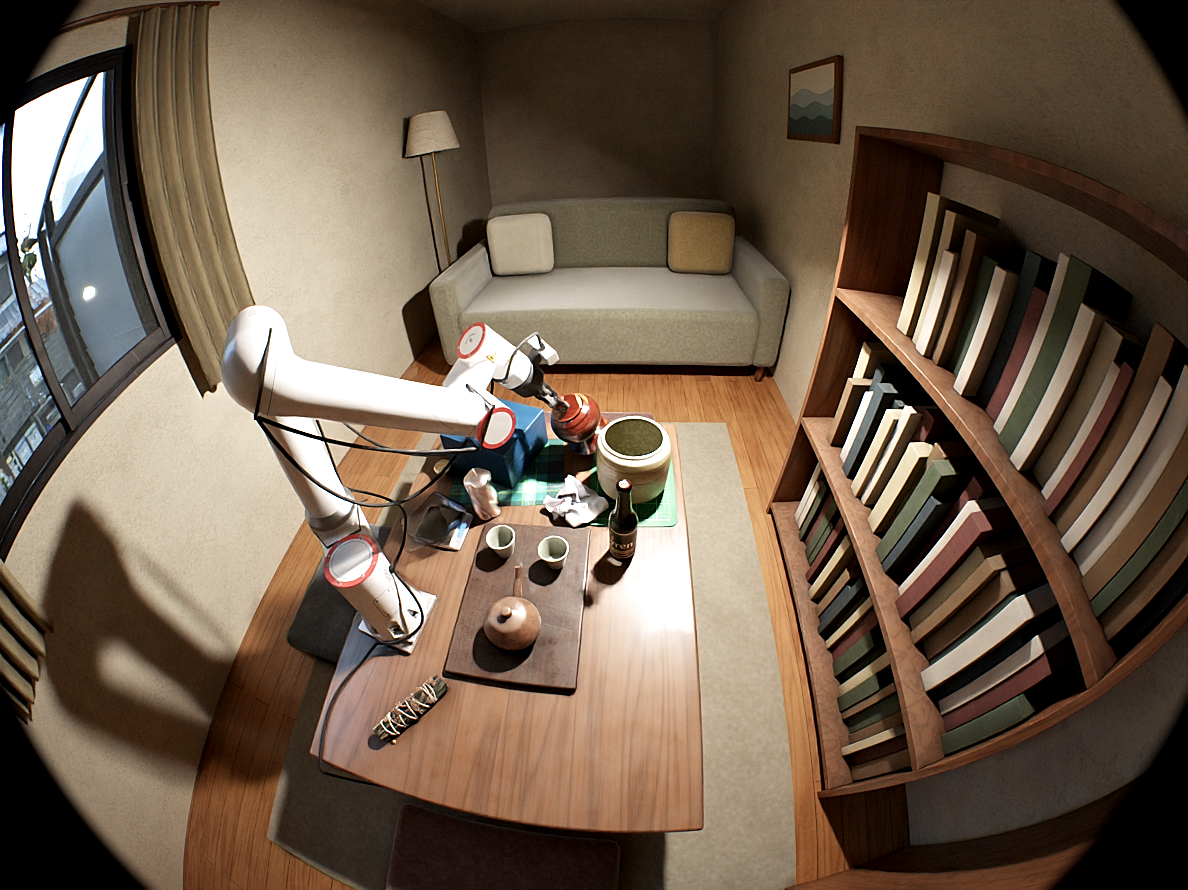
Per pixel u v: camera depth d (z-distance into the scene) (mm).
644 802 456
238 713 683
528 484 1056
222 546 913
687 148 3199
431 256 2513
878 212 733
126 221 474
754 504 1417
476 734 555
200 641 710
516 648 650
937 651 480
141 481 612
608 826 422
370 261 1824
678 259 2150
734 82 2207
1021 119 331
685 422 1812
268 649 903
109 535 461
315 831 464
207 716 609
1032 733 161
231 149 797
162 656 532
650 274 2238
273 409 407
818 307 1496
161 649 538
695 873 485
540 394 878
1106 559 166
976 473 528
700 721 571
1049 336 296
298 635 909
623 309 1854
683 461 1606
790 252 1744
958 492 554
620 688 634
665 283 2115
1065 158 260
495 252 2182
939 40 449
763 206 2055
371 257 1828
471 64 2608
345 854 436
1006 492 345
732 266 2219
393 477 1580
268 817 439
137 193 477
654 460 889
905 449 717
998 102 372
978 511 447
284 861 336
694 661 668
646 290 2034
